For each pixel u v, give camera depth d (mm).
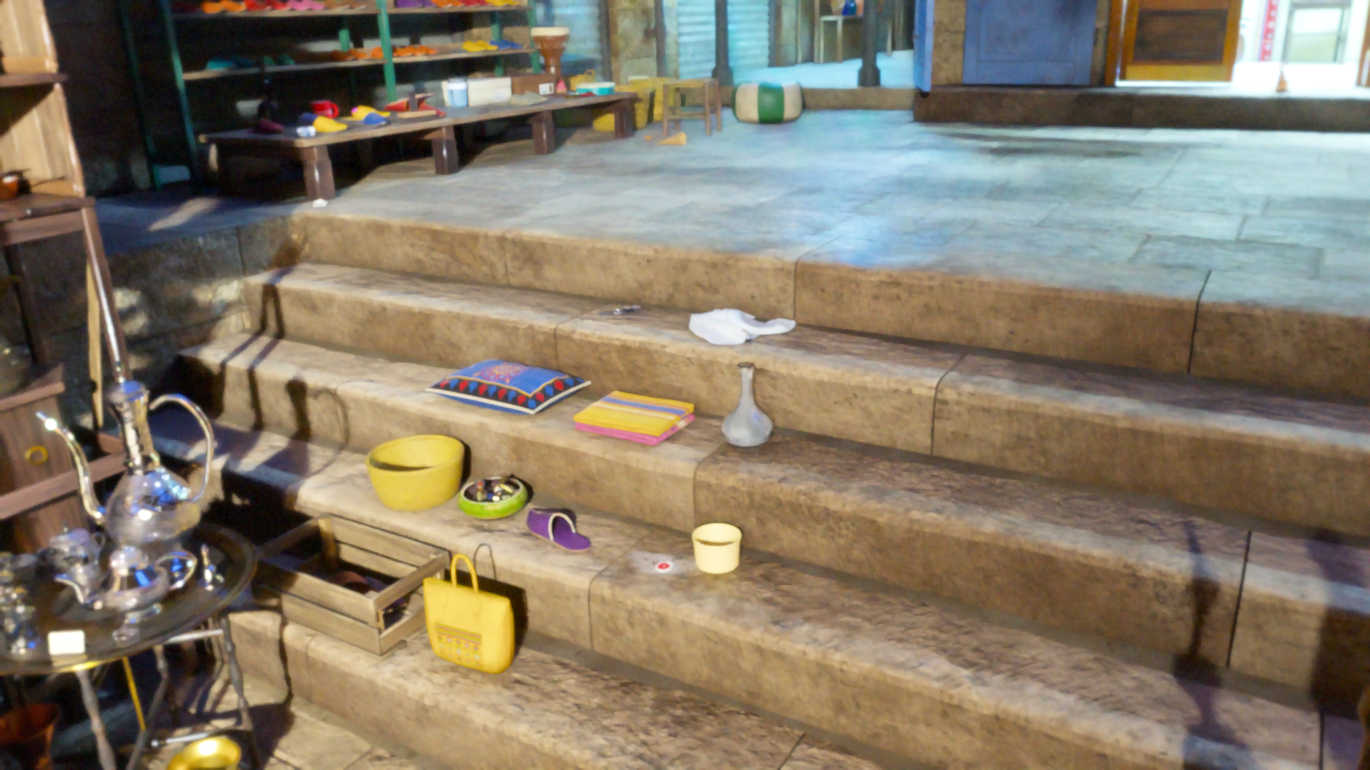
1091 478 2301
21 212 2146
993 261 2767
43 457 2344
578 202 3862
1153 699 1891
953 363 2564
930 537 2207
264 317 3696
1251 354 2334
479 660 2321
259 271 3754
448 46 5928
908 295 2722
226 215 3860
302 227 3887
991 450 2405
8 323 3043
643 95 6137
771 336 2825
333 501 2805
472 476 2911
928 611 2195
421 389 3071
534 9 6037
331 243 3850
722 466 2485
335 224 3804
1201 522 2134
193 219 3803
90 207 2276
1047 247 2905
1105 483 2288
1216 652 1960
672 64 8131
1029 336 2590
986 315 2631
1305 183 3776
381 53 5231
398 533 2674
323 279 3638
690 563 2422
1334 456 2033
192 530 2188
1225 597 1918
